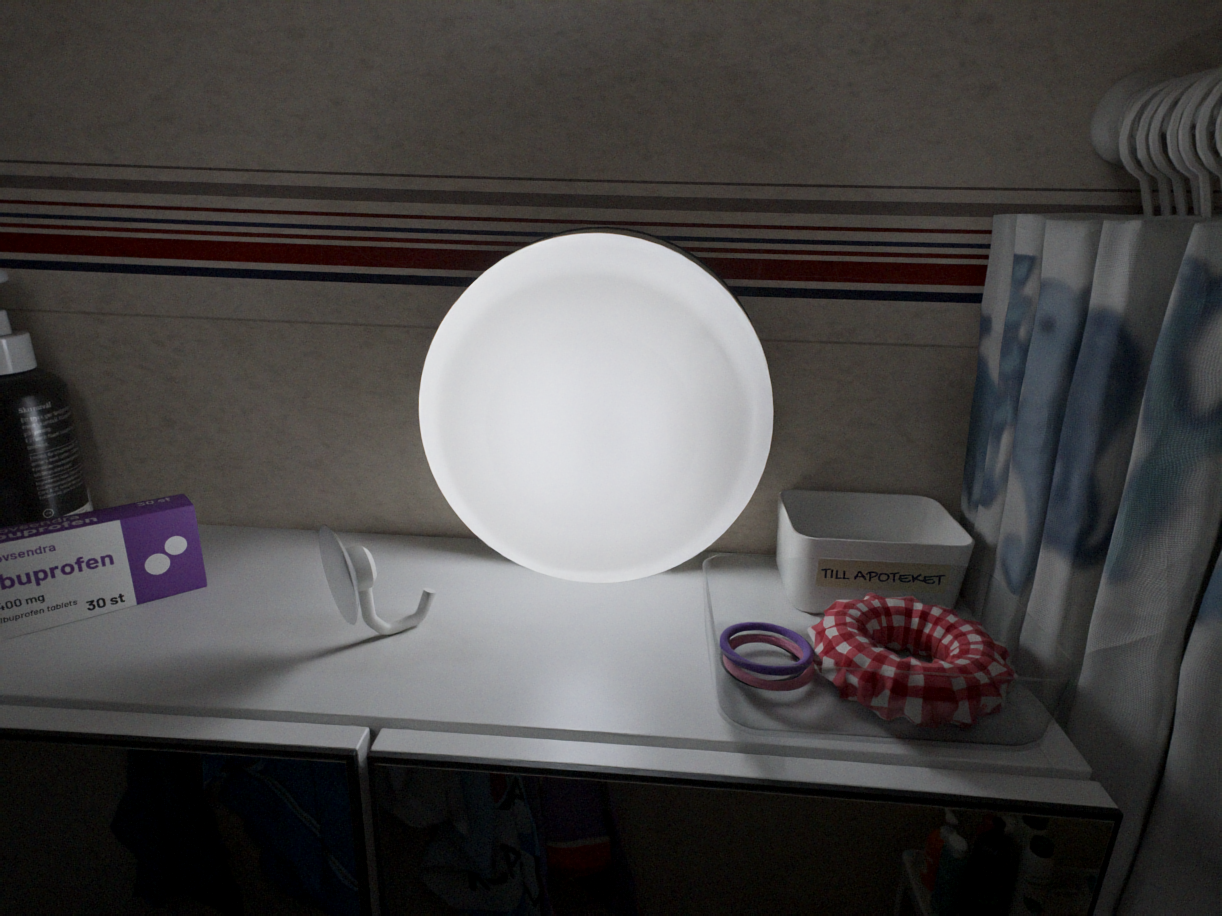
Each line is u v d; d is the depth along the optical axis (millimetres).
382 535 522
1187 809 307
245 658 382
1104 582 324
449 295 468
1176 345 284
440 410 408
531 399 397
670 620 425
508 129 434
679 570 483
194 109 443
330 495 519
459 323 396
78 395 508
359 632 406
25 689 355
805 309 455
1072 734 350
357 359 486
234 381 497
